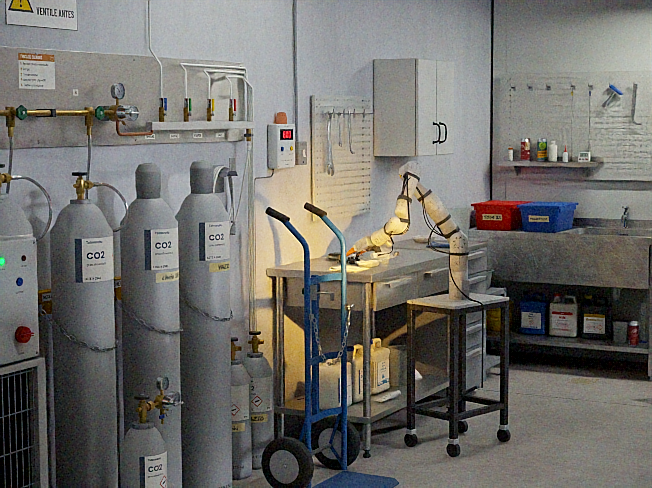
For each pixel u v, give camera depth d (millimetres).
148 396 4593
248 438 5809
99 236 4649
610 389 7691
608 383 7865
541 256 8183
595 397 7472
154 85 5413
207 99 5664
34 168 4790
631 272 7913
